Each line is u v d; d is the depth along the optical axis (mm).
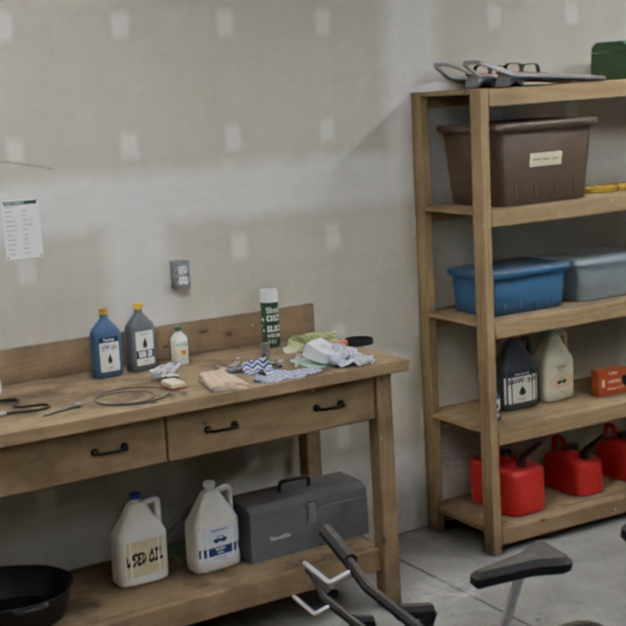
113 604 4244
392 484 4569
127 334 4488
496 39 5349
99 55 4490
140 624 4155
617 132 5744
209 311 4817
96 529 4687
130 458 4050
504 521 5176
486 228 4874
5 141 4357
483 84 5174
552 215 5031
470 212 4925
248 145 4821
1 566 4364
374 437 4541
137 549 4371
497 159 4938
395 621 4527
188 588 4339
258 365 4425
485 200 4856
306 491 4660
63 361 4518
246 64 4779
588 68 5617
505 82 4960
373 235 5152
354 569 2465
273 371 4375
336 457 5183
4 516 4506
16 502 4522
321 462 5014
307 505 4599
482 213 4862
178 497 4841
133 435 4046
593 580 4808
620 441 5647
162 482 4800
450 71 5250
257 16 4781
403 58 5128
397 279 5235
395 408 5304
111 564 4598
